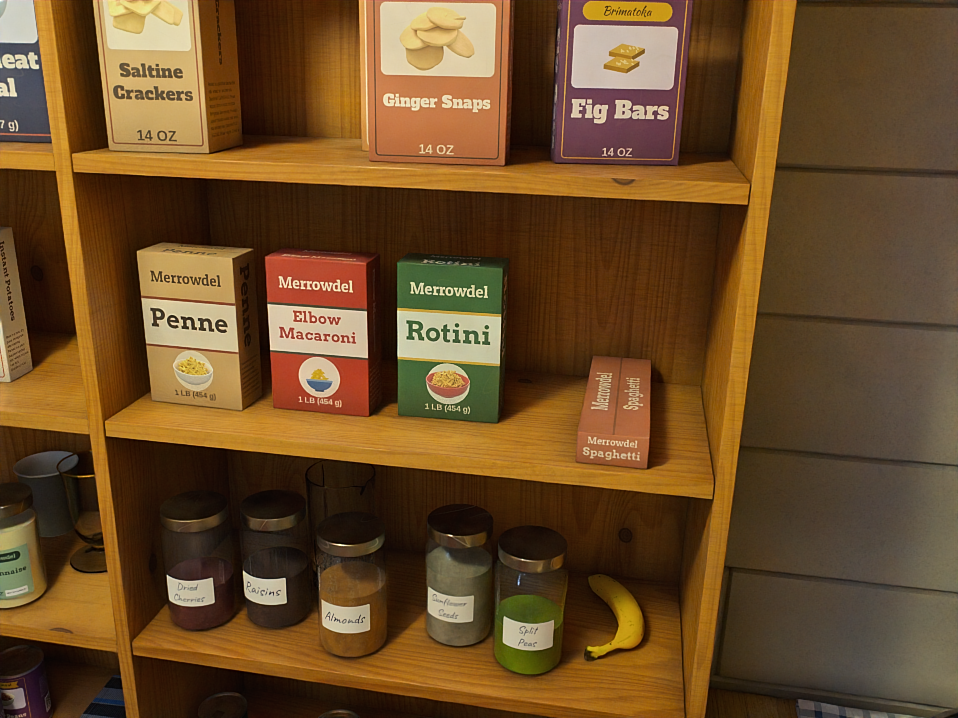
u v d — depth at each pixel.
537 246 1.154
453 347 1.014
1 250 1.095
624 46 0.891
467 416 1.038
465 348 1.012
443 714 1.422
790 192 1.086
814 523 1.215
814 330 1.133
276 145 1.047
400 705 1.432
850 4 1.012
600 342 1.178
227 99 0.987
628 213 1.119
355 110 1.142
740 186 0.807
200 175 0.901
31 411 1.040
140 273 1.027
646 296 1.148
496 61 0.862
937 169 1.047
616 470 0.924
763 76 0.783
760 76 0.805
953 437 1.143
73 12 0.907
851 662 1.270
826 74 1.037
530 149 1.067
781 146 1.071
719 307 1.011
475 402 1.031
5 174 1.265
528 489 1.267
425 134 0.892
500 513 1.288
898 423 1.150
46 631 1.136
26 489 1.173
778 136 0.786
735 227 0.911
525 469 0.937
